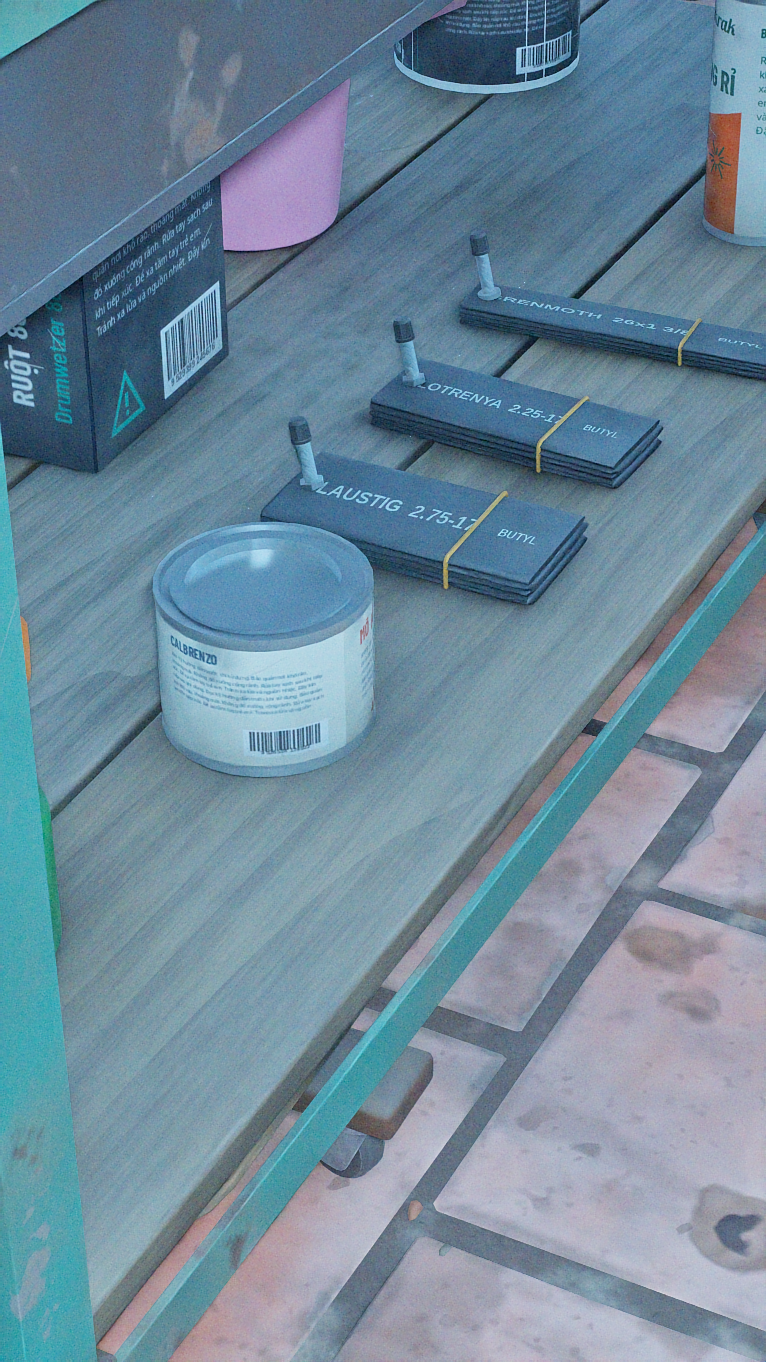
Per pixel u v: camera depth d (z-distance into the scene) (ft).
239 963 3.814
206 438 5.010
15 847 2.761
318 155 5.555
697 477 4.876
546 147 6.041
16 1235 2.980
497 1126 4.482
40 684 4.375
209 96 3.051
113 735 4.259
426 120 6.171
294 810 4.098
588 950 4.849
